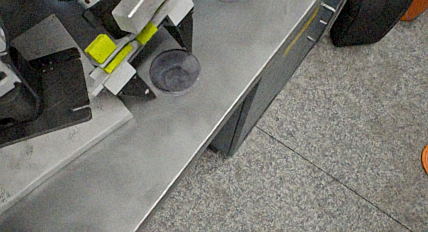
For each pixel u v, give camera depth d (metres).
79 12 0.505
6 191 0.373
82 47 0.477
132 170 0.402
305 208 1.246
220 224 1.224
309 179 1.292
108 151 0.412
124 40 0.357
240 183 1.286
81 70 0.428
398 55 1.533
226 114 0.433
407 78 1.480
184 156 0.409
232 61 0.466
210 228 1.218
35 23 0.498
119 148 0.414
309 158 1.327
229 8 0.505
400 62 1.516
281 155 1.332
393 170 1.303
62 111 0.404
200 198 1.263
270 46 0.476
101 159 0.408
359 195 1.267
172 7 0.382
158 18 0.375
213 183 1.286
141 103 0.440
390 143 1.351
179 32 0.408
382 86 1.462
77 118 0.400
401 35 1.583
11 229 0.372
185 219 1.231
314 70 1.496
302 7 0.506
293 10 0.504
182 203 1.255
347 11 1.343
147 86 0.409
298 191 1.273
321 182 1.287
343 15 1.368
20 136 0.391
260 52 0.472
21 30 0.493
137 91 0.399
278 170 1.307
